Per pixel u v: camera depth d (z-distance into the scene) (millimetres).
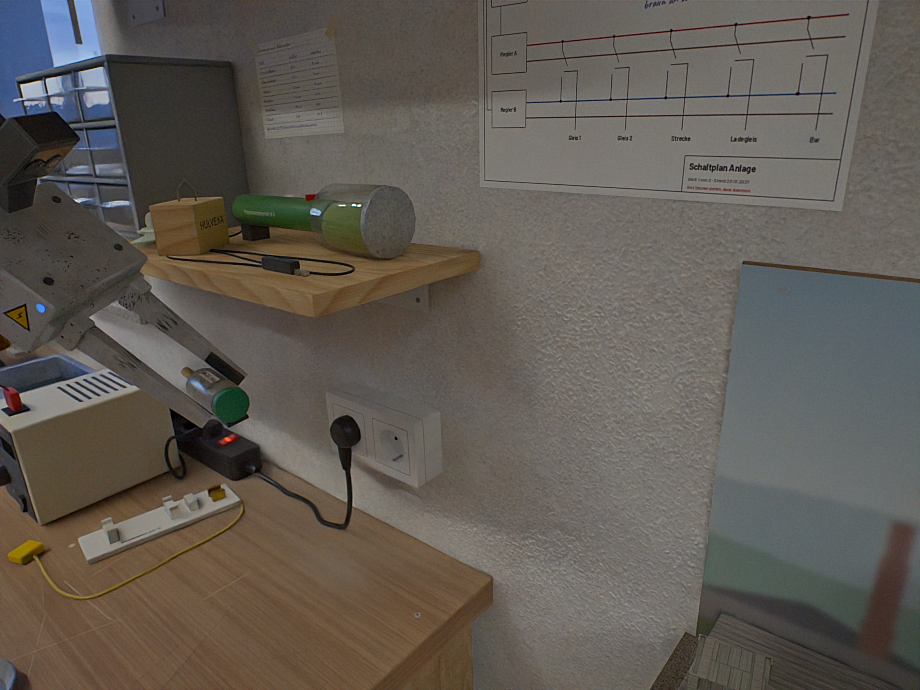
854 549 447
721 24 412
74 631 651
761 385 457
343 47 638
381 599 685
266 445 979
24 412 824
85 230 446
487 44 529
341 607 675
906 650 442
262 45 718
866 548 441
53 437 813
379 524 817
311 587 707
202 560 757
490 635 752
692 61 430
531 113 521
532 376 600
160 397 425
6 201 397
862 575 448
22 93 835
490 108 545
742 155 426
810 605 479
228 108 766
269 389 925
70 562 759
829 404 431
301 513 846
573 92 492
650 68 449
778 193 419
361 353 760
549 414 599
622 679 634
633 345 522
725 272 457
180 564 751
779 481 468
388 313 708
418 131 606
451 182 597
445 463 717
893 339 396
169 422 936
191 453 995
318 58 665
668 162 460
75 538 805
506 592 711
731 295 459
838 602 465
